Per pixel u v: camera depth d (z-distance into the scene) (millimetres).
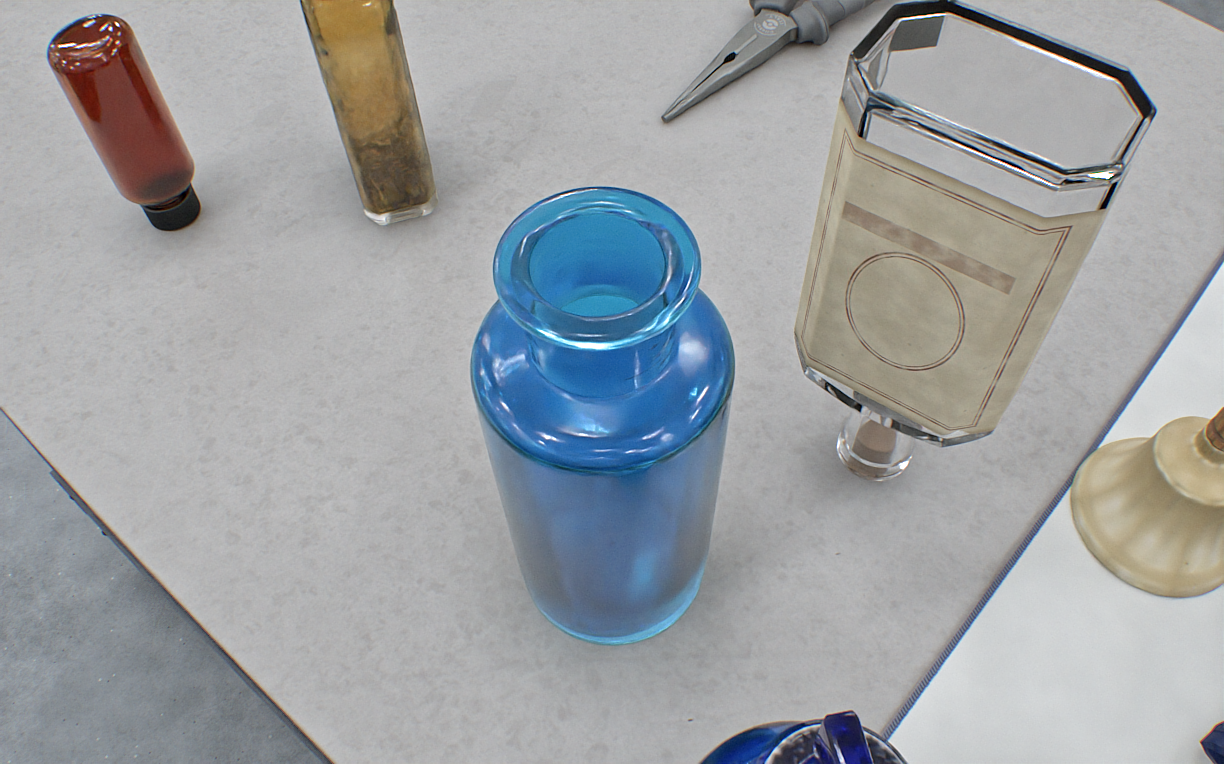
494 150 640
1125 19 701
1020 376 383
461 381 541
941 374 387
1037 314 352
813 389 533
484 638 461
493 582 476
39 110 674
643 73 678
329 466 514
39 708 1328
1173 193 606
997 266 334
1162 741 424
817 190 614
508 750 433
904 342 387
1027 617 458
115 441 525
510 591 474
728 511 494
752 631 460
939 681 443
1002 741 428
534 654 456
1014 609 461
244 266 590
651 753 431
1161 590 459
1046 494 495
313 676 453
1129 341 545
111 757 1291
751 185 618
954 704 437
